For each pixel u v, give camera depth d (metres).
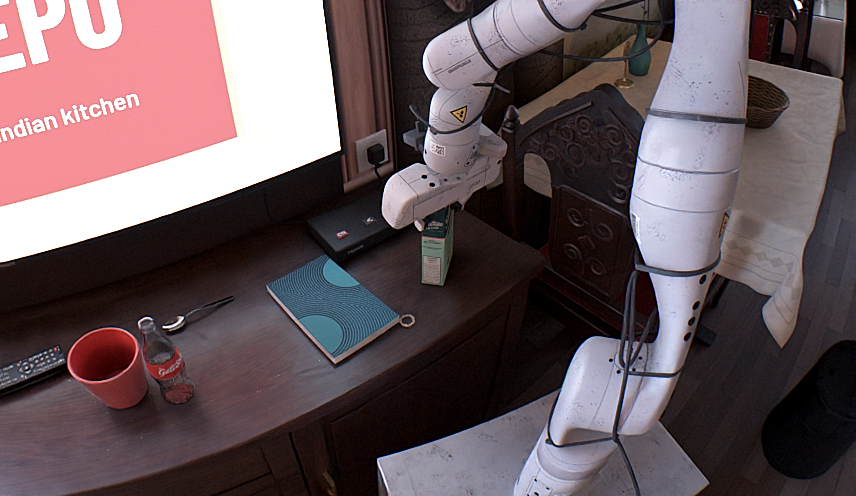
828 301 0.612
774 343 0.640
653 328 0.547
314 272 0.770
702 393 0.656
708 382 0.676
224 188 0.823
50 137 0.683
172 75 0.756
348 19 0.959
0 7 0.630
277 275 0.794
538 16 0.416
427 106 1.091
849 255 0.687
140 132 0.745
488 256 0.735
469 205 1.229
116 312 0.729
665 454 0.295
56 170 0.692
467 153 0.580
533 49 0.448
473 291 0.665
